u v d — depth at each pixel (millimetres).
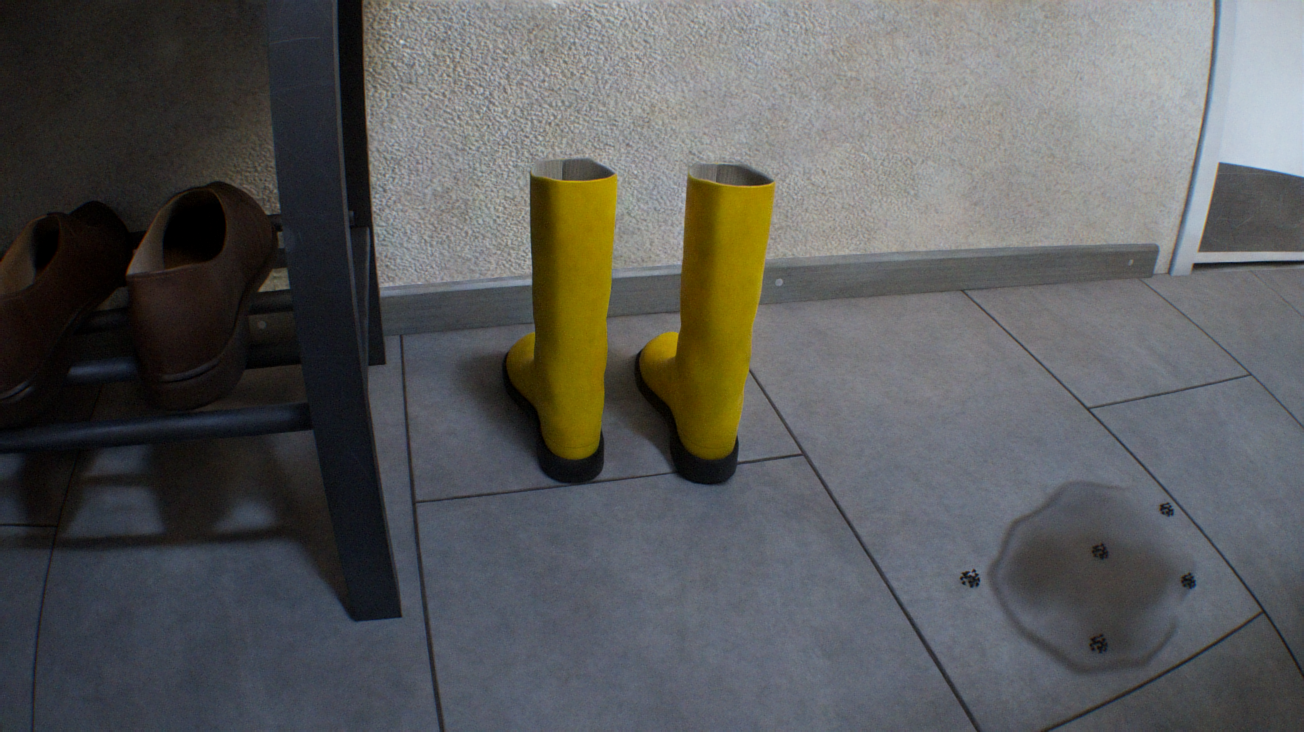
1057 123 908
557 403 621
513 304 833
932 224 932
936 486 677
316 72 357
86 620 475
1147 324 945
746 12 758
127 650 465
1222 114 956
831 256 914
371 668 493
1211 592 567
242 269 516
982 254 959
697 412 638
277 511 601
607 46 742
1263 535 621
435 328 823
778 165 847
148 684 446
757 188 545
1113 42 871
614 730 473
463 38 704
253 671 476
